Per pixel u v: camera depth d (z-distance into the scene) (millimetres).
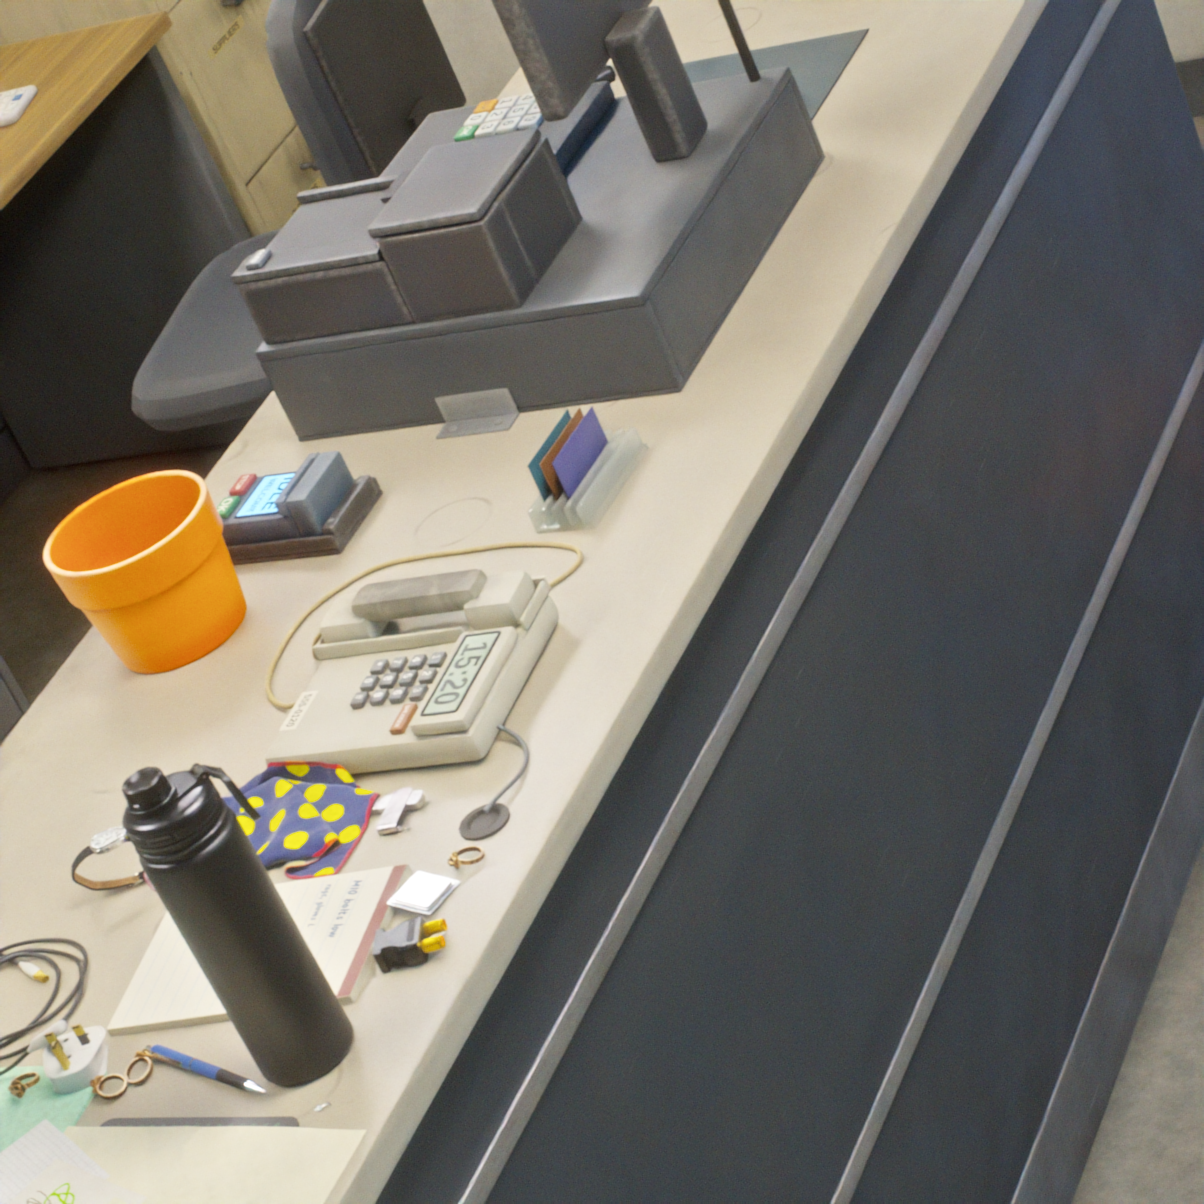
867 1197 3006
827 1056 2963
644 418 3042
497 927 2485
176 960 2593
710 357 3090
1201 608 3825
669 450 2976
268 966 2361
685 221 3092
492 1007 2514
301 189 5478
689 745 2799
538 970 2572
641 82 3166
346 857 2632
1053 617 3465
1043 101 3554
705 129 3233
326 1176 2316
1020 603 3397
